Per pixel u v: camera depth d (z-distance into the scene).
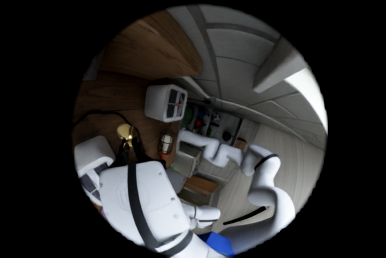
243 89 0.222
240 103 0.467
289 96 0.087
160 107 0.191
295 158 0.374
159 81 0.231
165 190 0.060
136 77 0.138
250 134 1.901
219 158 0.429
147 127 0.263
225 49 0.070
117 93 0.106
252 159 0.264
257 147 0.254
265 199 0.078
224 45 0.061
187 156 1.980
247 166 0.278
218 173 2.593
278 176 0.562
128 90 0.135
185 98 0.278
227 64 0.115
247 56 0.066
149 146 0.300
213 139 0.508
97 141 0.062
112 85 0.080
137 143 0.110
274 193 0.052
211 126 2.257
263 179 0.135
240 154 0.363
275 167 0.139
